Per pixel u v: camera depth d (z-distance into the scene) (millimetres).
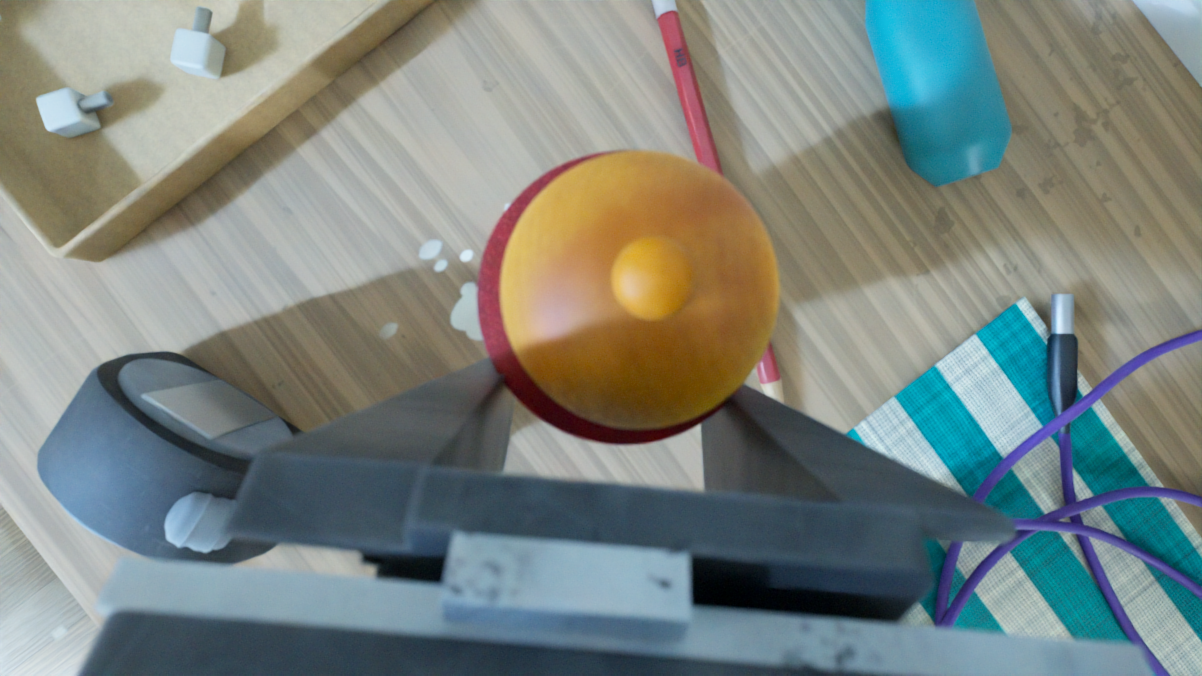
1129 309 272
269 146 258
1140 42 272
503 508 72
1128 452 270
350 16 256
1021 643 71
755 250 107
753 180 266
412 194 261
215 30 254
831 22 267
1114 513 270
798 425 122
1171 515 271
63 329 256
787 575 72
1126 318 272
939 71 238
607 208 104
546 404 148
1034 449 268
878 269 268
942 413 267
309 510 75
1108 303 272
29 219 234
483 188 262
